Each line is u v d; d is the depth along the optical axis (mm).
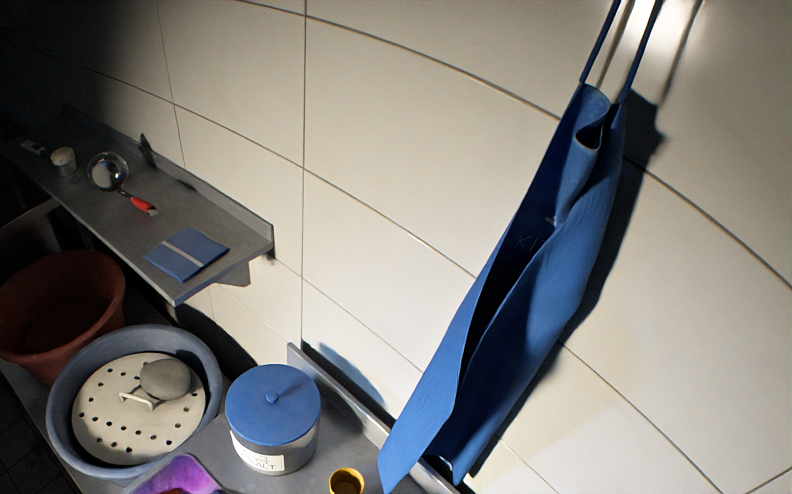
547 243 426
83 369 1408
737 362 392
